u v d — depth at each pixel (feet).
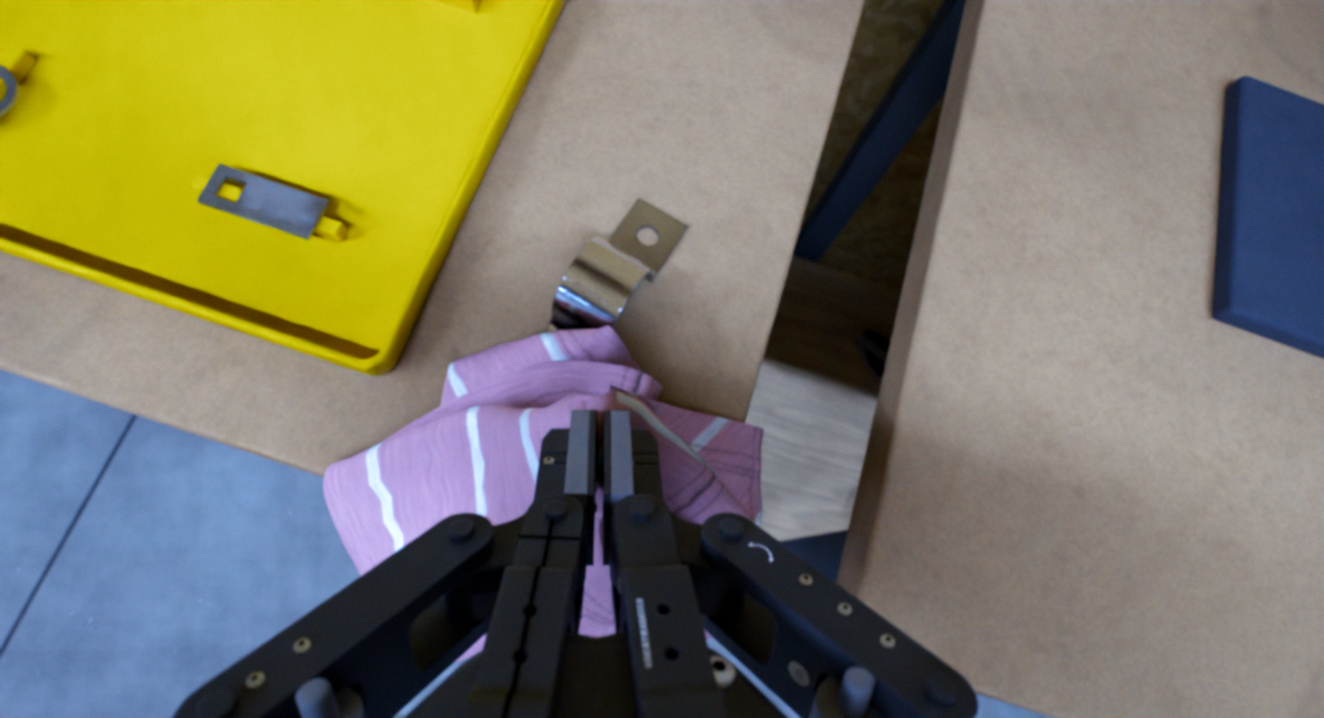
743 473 0.850
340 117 0.917
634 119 0.982
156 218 0.849
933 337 0.944
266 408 0.811
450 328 0.865
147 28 0.920
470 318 0.872
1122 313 0.992
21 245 0.778
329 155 0.900
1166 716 0.839
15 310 0.807
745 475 0.851
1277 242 1.014
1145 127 1.095
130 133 0.875
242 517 3.504
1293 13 1.212
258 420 0.806
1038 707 0.824
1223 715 0.847
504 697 0.314
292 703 0.335
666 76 1.010
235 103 0.904
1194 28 1.171
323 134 0.907
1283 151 1.065
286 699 0.330
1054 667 0.839
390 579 0.399
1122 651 0.854
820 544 1.448
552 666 0.337
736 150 0.989
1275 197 1.037
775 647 0.422
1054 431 0.927
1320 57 1.190
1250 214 1.022
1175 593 0.884
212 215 0.858
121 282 0.779
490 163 0.936
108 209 0.844
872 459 0.944
